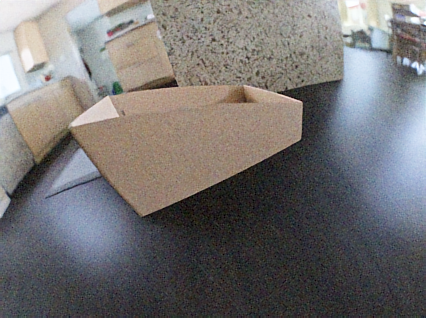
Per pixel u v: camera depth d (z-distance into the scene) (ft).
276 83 2.160
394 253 0.326
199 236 0.830
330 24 1.602
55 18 4.040
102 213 1.157
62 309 0.436
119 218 1.073
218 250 0.737
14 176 2.686
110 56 5.189
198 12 1.461
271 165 1.111
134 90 6.482
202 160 0.964
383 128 0.974
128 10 5.376
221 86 1.677
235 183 1.076
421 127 0.710
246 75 2.036
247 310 0.461
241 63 1.928
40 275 0.634
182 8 1.400
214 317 0.464
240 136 0.974
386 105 1.224
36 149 3.959
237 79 2.052
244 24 1.616
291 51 1.885
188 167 0.954
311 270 0.508
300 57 1.948
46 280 0.606
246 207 0.902
